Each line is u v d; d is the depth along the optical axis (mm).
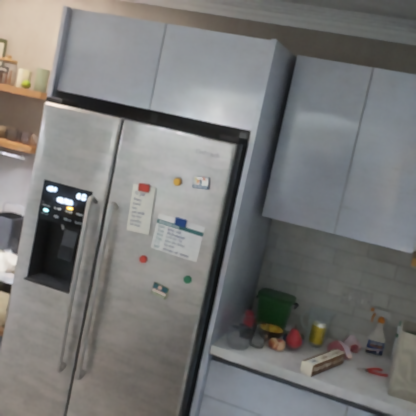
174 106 2668
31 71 3487
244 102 2567
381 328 2947
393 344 3005
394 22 2876
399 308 2990
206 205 2518
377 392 2500
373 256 3020
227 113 2593
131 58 2725
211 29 3253
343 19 2985
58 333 2767
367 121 2682
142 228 2607
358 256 3043
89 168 2685
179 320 2575
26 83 3408
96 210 2682
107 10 3444
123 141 2628
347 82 2703
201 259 2534
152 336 2618
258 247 3049
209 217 2516
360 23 2963
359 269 3044
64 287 2750
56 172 2739
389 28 2935
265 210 2843
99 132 2663
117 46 2745
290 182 2801
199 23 3273
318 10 2975
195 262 2543
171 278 2580
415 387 2465
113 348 2680
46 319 2784
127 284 2647
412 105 2620
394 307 2997
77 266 2654
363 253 3035
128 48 2728
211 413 2687
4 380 2871
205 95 2621
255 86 2549
